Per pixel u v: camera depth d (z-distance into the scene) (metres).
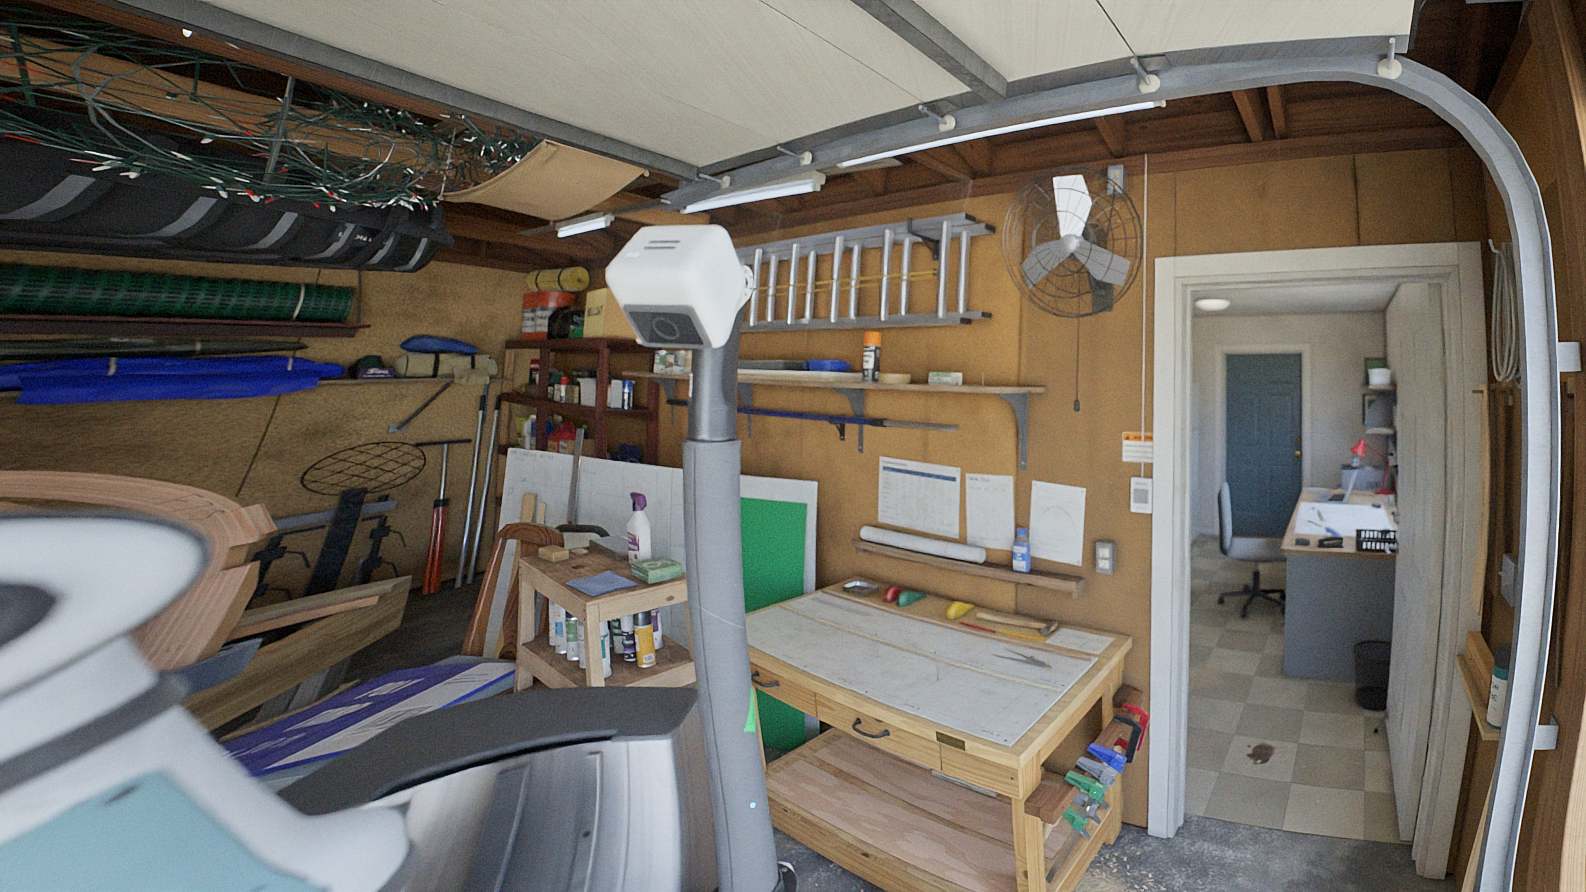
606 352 2.673
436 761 0.349
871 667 1.508
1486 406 1.417
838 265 2.351
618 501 2.226
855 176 2.405
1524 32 1.106
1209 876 1.530
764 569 2.199
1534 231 0.915
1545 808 0.791
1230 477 6.197
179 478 2.437
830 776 1.695
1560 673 0.850
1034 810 1.195
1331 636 2.923
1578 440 0.883
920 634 1.771
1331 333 5.884
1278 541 4.188
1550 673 0.874
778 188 2.180
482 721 0.383
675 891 0.381
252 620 2.039
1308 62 1.084
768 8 0.859
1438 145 1.684
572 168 1.457
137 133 1.402
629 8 0.779
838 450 2.392
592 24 0.799
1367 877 1.461
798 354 2.539
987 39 1.020
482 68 0.889
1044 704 1.391
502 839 0.346
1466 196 1.643
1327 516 3.770
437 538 2.890
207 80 2.098
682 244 0.385
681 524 2.232
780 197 2.620
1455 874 1.383
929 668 1.543
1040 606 1.989
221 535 1.674
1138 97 1.174
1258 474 6.099
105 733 0.216
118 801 0.221
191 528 0.217
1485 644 1.366
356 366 2.625
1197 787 2.029
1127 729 1.832
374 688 1.441
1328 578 2.966
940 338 2.250
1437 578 1.698
